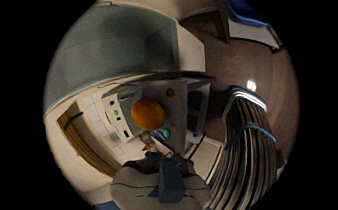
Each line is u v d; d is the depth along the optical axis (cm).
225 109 70.0
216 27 46.2
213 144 104.6
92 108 35.3
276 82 22.3
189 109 90.8
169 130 33.0
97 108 38.7
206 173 63.8
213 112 99.2
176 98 22.9
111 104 25.6
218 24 41.9
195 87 34.8
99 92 37.9
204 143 110.4
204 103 74.2
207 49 70.2
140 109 23.1
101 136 42.6
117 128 30.3
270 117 37.0
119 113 30.2
